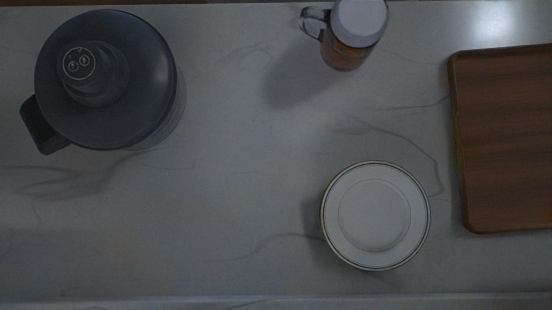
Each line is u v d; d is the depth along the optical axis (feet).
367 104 2.459
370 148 2.447
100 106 1.945
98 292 2.417
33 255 2.429
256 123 2.457
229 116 2.460
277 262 2.419
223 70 2.473
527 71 2.444
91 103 1.908
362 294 2.326
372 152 2.446
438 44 2.474
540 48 2.421
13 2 5.518
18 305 2.254
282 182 2.441
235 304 2.248
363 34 1.955
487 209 2.408
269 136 2.453
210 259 2.422
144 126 1.991
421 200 2.315
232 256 2.422
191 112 2.462
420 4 2.485
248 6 2.490
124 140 1.994
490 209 2.408
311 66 2.471
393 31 2.479
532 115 2.431
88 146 2.034
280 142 2.452
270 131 2.455
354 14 1.956
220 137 2.455
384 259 2.306
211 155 2.450
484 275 2.410
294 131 2.454
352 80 2.466
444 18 2.481
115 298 2.304
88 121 1.959
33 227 2.436
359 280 2.412
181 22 2.488
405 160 2.443
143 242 2.429
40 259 2.427
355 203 2.354
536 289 2.405
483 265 2.413
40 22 2.492
